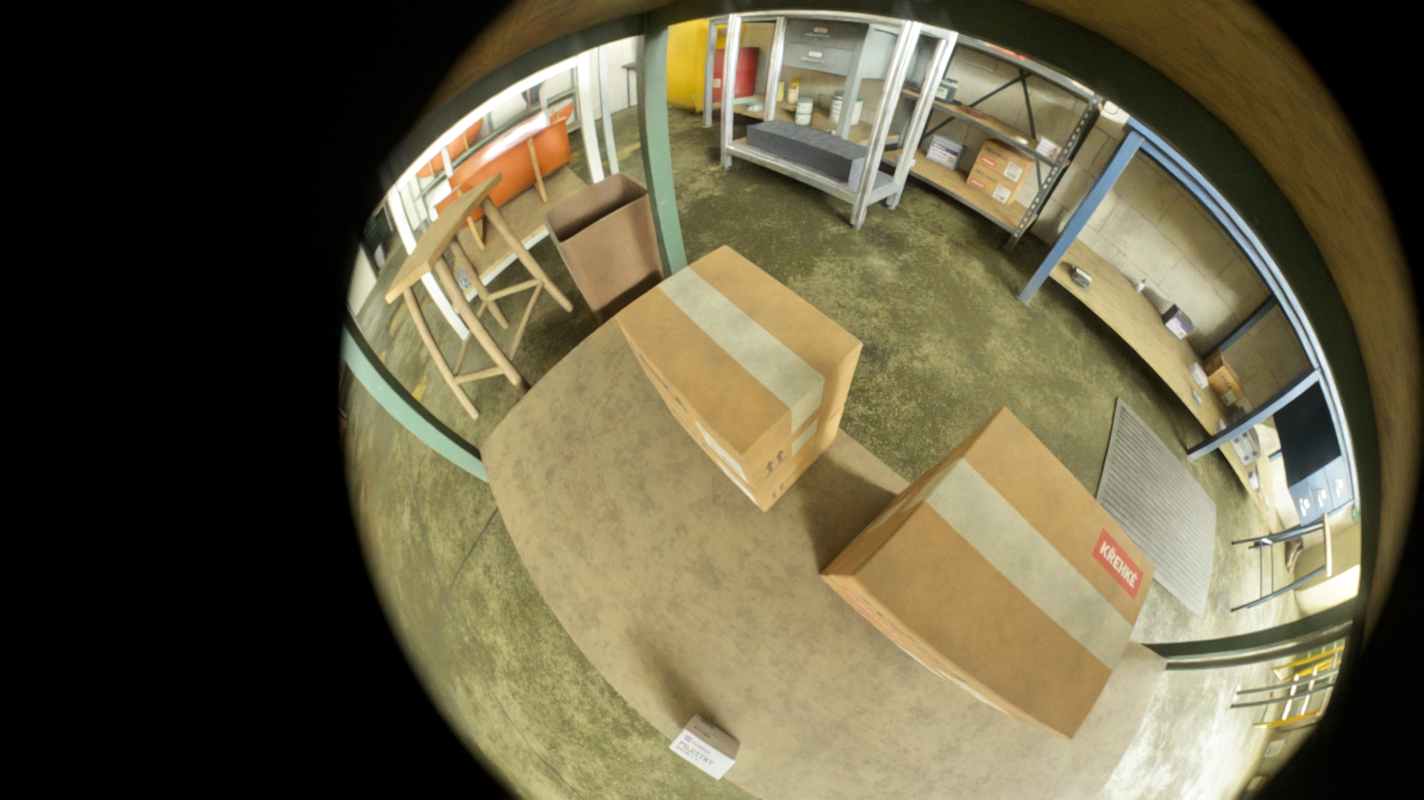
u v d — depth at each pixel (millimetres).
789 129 1142
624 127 1541
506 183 518
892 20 539
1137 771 367
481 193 233
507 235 390
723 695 338
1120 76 97
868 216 1298
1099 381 1155
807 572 478
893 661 432
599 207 619
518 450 396
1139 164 1025
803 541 502
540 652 310
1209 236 985
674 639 363
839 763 313
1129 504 894
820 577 479
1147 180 1052
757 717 332
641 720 338
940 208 1500
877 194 1155
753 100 1587
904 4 122
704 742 244
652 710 280
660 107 338
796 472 509
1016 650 188
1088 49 95
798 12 576
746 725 319
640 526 434
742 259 389
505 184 516
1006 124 1275
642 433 509
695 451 524
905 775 314
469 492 386
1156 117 102
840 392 424
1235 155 79
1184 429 1210
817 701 371
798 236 1126
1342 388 73
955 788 302
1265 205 81
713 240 1024
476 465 326
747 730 314
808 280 1020
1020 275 1363
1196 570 823
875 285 1080
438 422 216
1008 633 194
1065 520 251
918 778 312
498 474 353
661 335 309
